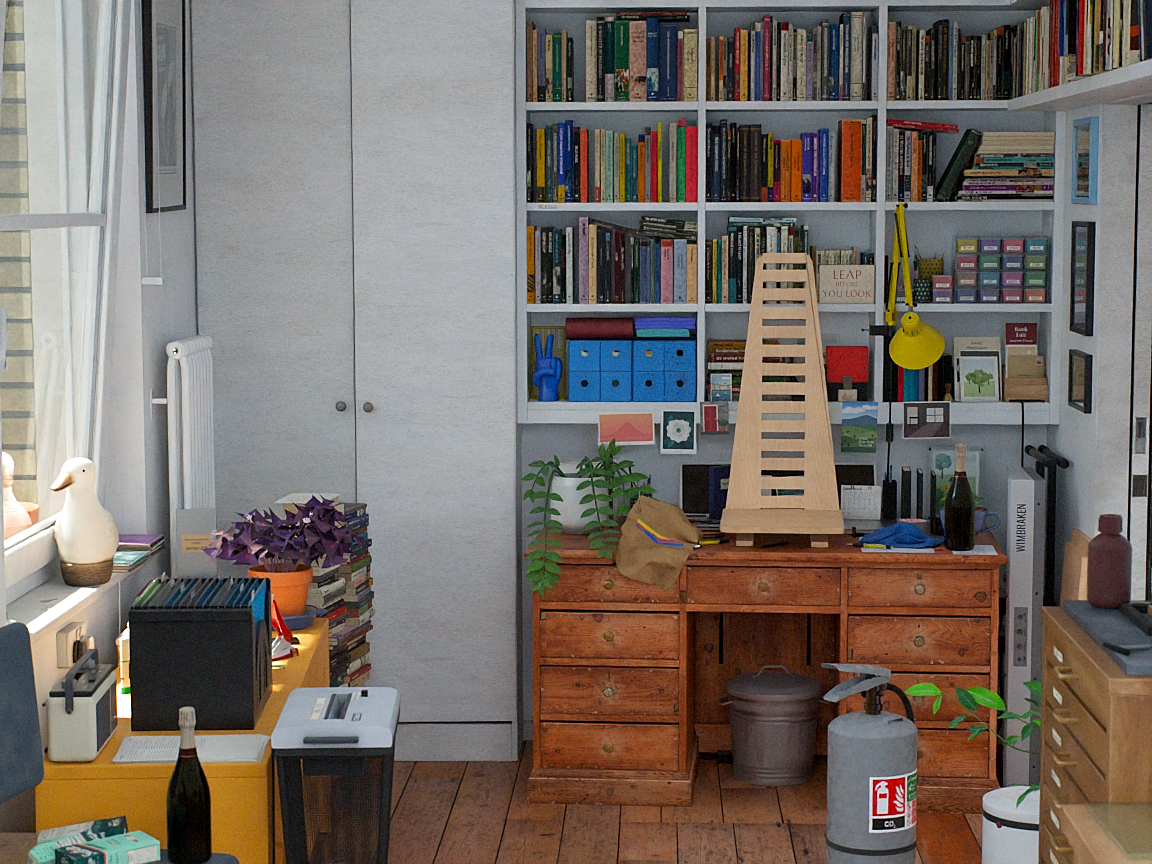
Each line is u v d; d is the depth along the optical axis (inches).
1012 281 274.76
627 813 256.06
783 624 278.40
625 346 276.84
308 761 176.09
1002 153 272.75
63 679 186.41
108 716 188.02
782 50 272.47
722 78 273.25
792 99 272.95
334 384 275.19
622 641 258.13
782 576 255.60
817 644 278.26
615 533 269.85
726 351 277.88
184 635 193.20
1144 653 147.74
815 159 273.77
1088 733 151.29
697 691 280.30
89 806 182.51
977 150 273.61
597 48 273.23
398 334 273.36
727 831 248.71
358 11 269.20
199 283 274.49
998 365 278.33
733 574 256.11
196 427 255.04
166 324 259.12
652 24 272.57
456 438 274.88
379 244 272.17
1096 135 251.37
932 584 254.09
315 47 270.99
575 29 281.35
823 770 275.16
